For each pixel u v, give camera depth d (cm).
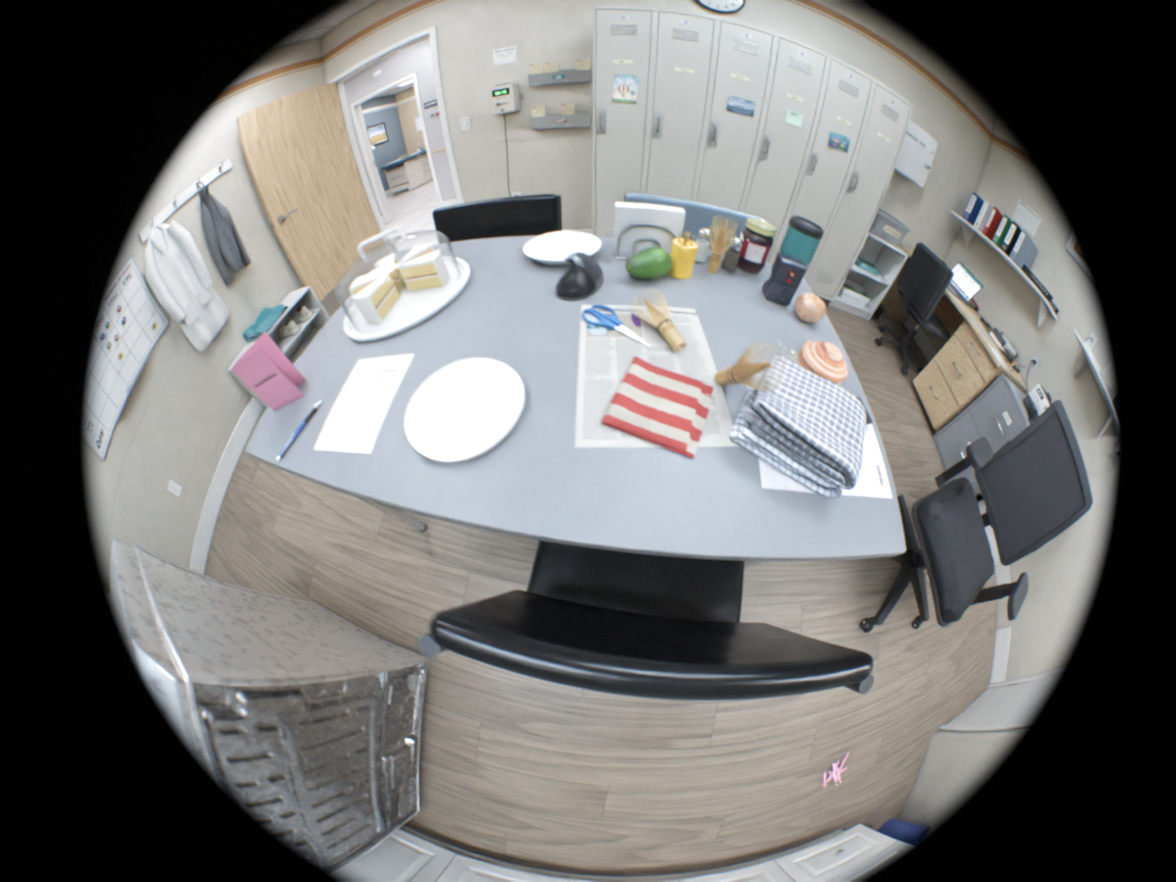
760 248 54.5
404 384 42.9
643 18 42.8
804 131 83.0
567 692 76.5
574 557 55.6
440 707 69.6
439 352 46.4
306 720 23.8
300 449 36.6
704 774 58.0
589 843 40.8
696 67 67.6
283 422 39.4
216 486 92.8
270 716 15.6
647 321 49.9
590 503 33.9
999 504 49.0
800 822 33.8
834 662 17.1
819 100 61.2
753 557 30.6
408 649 79.4
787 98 68.7
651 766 61.5
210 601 24.1
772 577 94.8
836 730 58.6
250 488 104.4
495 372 42.9
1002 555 42.4
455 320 50.7
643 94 88.3
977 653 51.6
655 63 69.6
